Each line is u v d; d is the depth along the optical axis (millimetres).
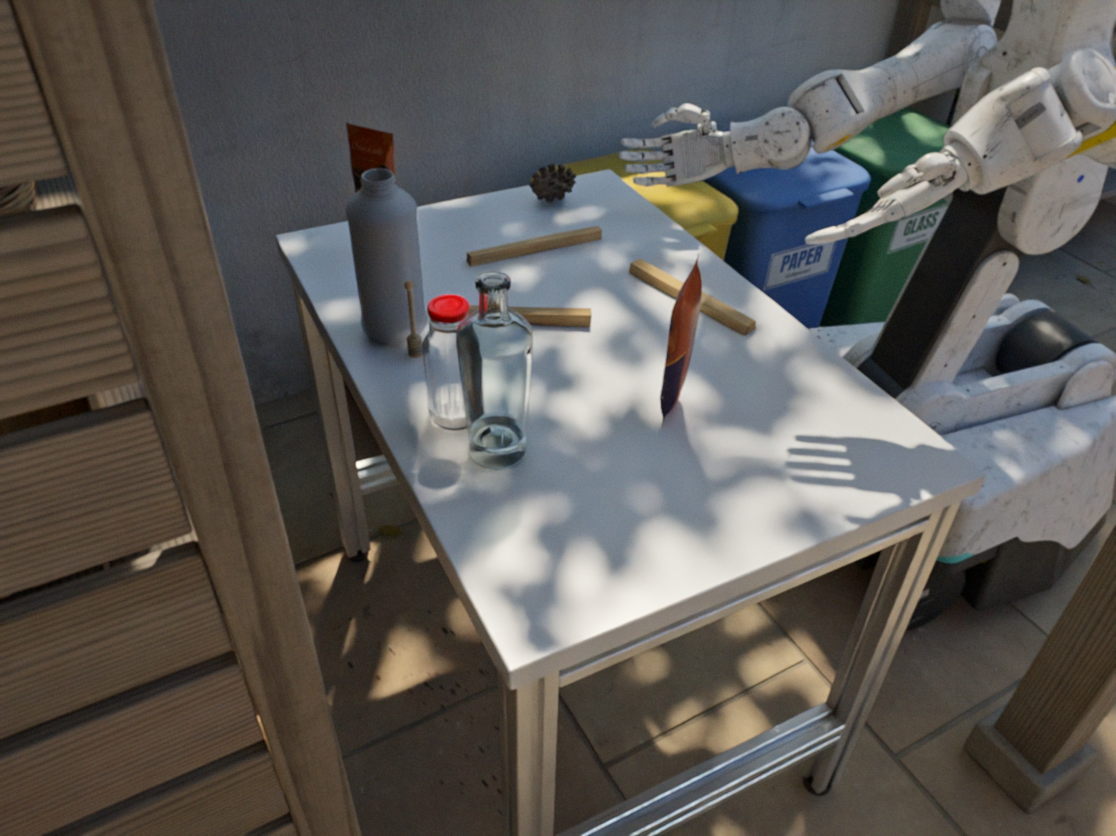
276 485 2008
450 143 2078
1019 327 1777
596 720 1585
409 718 1578
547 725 924
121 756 679
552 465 1025
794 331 1248
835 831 1447
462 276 1332
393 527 1913
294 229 2010
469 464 1022
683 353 1012
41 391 486
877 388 1154
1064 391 1674
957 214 1488
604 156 2139
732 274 1360
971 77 1392
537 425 1078
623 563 916
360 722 1569
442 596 1785
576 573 904
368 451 2103
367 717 1577
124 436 526
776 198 1997
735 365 1183
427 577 1821
